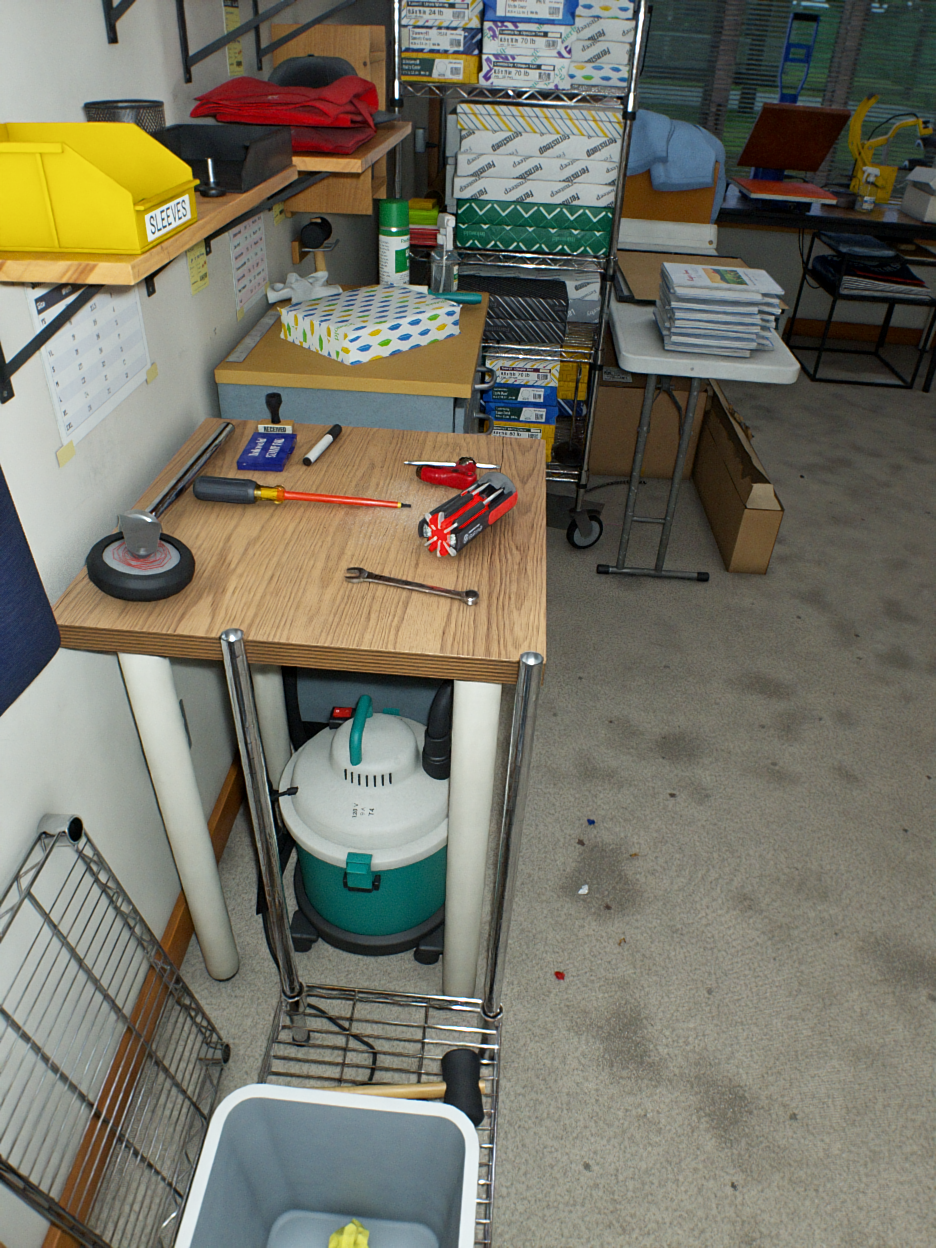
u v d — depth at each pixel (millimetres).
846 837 1802
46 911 1041
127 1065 1278
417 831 1336
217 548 1082
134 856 1306
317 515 1160
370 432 1388
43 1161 1057
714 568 2666
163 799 1184
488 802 1153
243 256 1587
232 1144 898
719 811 1852
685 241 3108
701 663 2273
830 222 3647
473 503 1103
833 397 3952
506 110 2012
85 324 1024
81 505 1060
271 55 1638
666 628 2396
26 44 839
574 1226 1190
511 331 2342
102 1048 1225
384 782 1339
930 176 3575
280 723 1703
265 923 1477
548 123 2023
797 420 3695
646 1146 1284
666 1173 1253
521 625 973
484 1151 1272
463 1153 876
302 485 1229
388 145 1441
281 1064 1368
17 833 963
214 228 880
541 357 2339
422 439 1373
